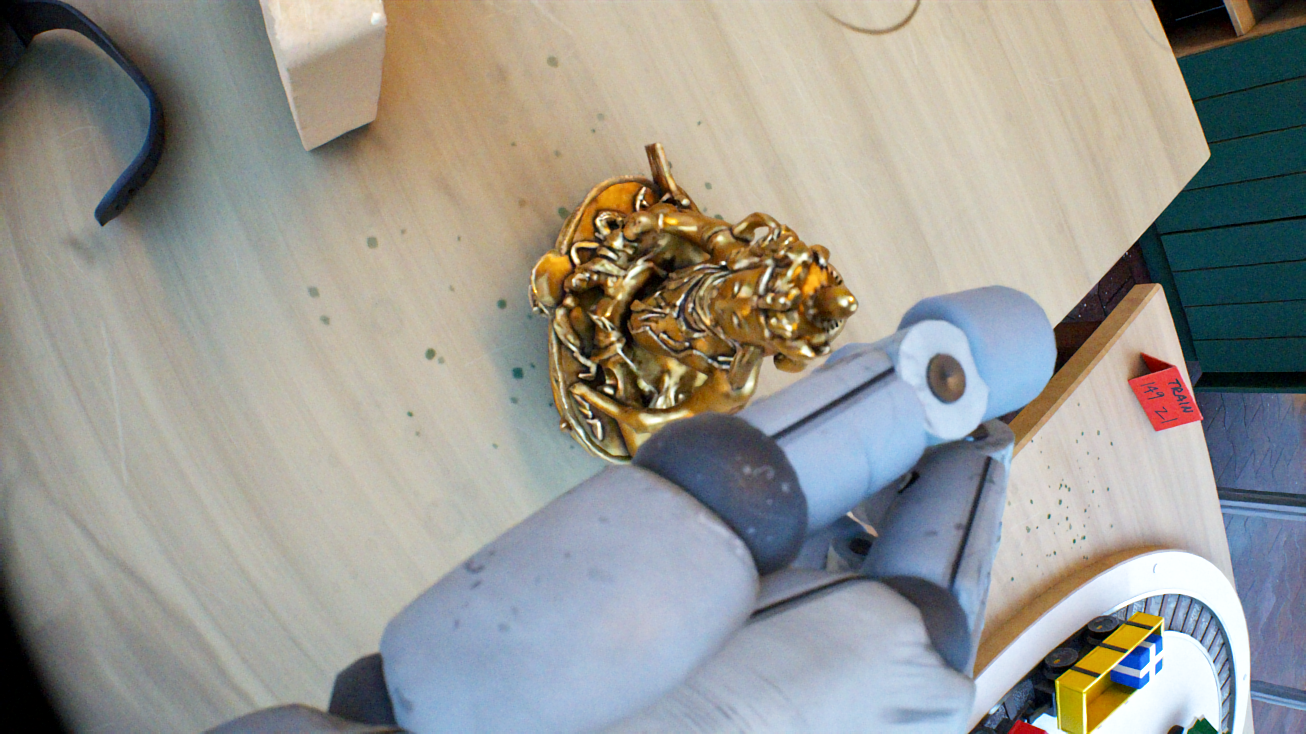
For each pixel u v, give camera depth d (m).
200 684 0.137
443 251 0.188
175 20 0.143
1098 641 0.439
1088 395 0.485
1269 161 1.373
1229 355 1.701
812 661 0.058
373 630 0.169
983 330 0.089
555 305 0.182
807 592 0.066
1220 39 1.384
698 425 0.071
